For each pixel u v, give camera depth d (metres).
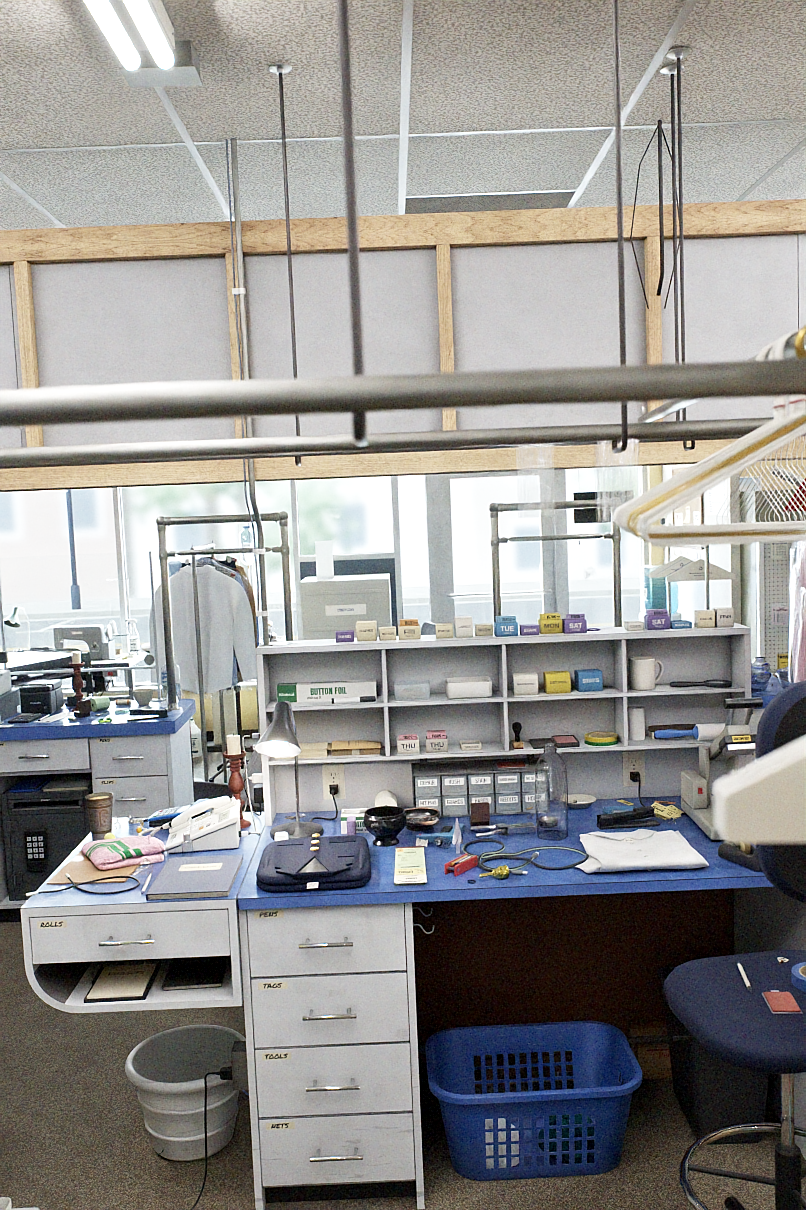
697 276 3.171
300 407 0.784
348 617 7.988
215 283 3.158
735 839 0.653
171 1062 3.259
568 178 3.554
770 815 0.649
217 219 3.874
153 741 4.802
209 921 2.706
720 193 3.802
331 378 0.787
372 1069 2.768
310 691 3.356
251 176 3.394
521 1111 2.861
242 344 3.095
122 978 2.839
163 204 3.658
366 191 3.604
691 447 2.590
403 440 1.675
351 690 3.357
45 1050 3.730
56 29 2.325
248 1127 3.212
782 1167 2.319
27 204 3.597
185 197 3.590
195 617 6.394
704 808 3.151
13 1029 3.895
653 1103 3.251
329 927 2.731
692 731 3.337
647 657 3.371
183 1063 3.274
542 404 0.792
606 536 4.991
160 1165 3.041
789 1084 2.307
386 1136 2.785
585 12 2.348
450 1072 3.177
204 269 3.154
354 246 0.853
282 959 2.738
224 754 3.292
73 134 2.963
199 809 3.198
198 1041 3.287
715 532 1.191
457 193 3.674
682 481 1.265
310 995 2.748
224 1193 2.904
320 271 3.158
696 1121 3.030
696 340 3.189
